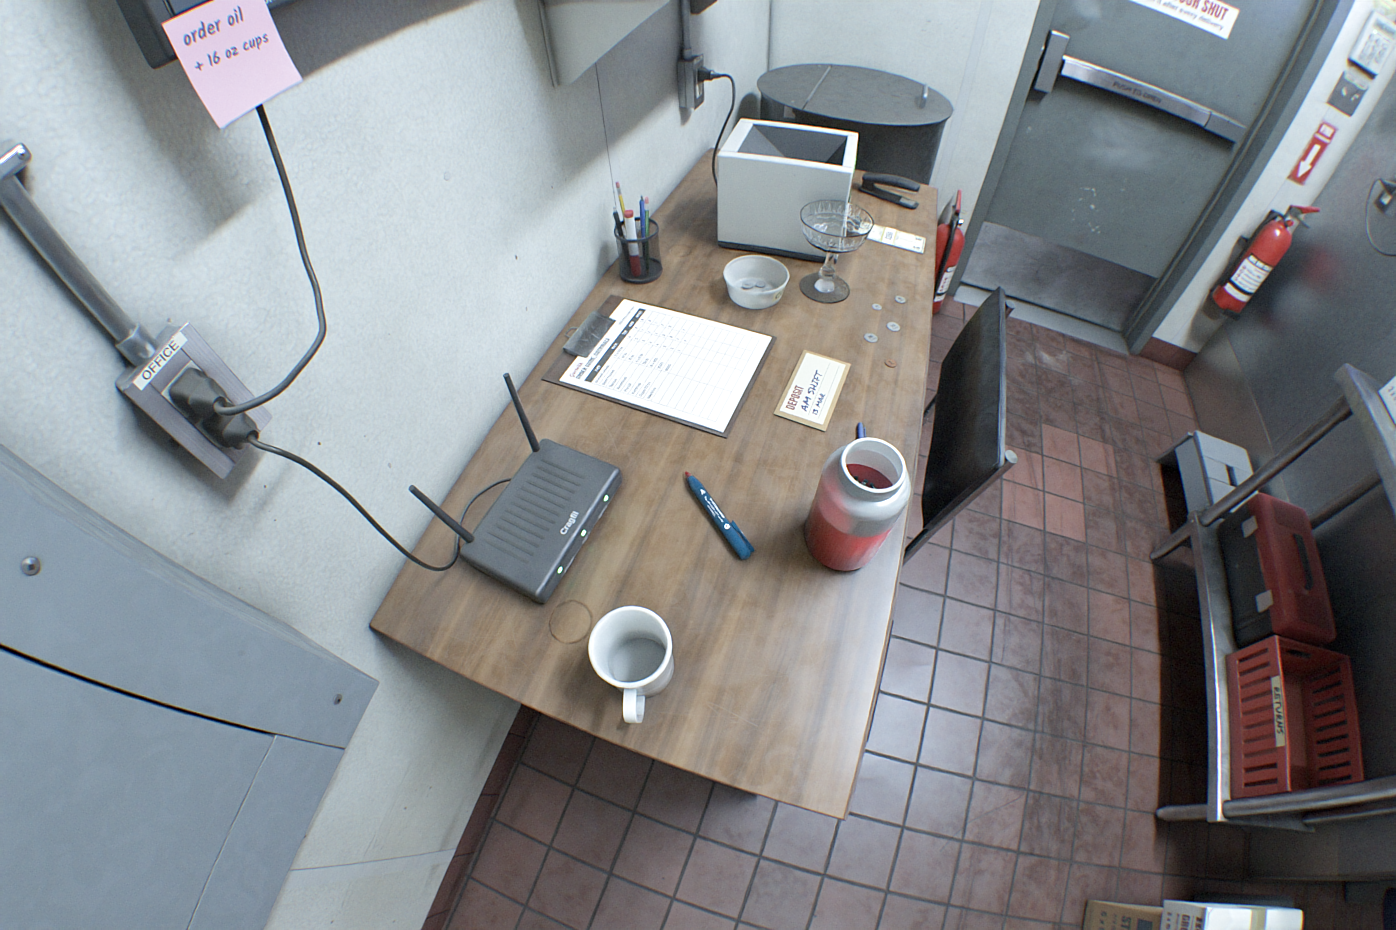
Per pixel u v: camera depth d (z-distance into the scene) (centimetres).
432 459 65.8
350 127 38.4
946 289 190.5
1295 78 86.0
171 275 28.2
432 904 87.6
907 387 78.7
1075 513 148.6
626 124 86.1
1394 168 71.3
